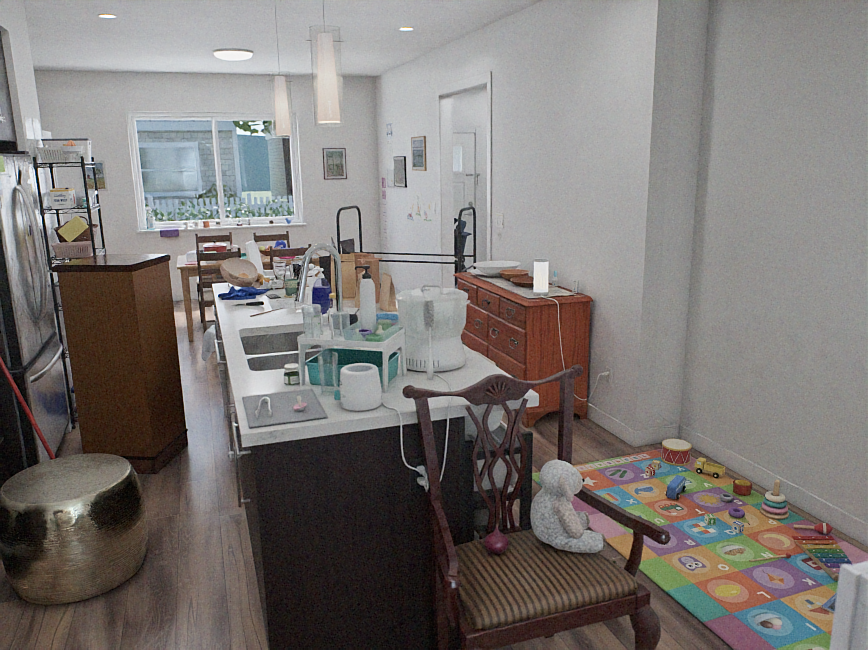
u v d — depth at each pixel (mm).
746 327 3710
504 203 5682
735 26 3590
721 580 2878
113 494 2842
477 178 9841
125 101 8256
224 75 8539
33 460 3661
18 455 3598
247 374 2671
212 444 4370
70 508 2725
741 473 3826
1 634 2633
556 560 2157
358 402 2242
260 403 2282
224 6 4815
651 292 4035
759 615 2657
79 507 2741
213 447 4324
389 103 8580
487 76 5737
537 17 4885
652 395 4198
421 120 7481
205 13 5032
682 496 3590
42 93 7969
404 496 2308
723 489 3657
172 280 8855
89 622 2693
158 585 2922
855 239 3049
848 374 3144
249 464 2438
